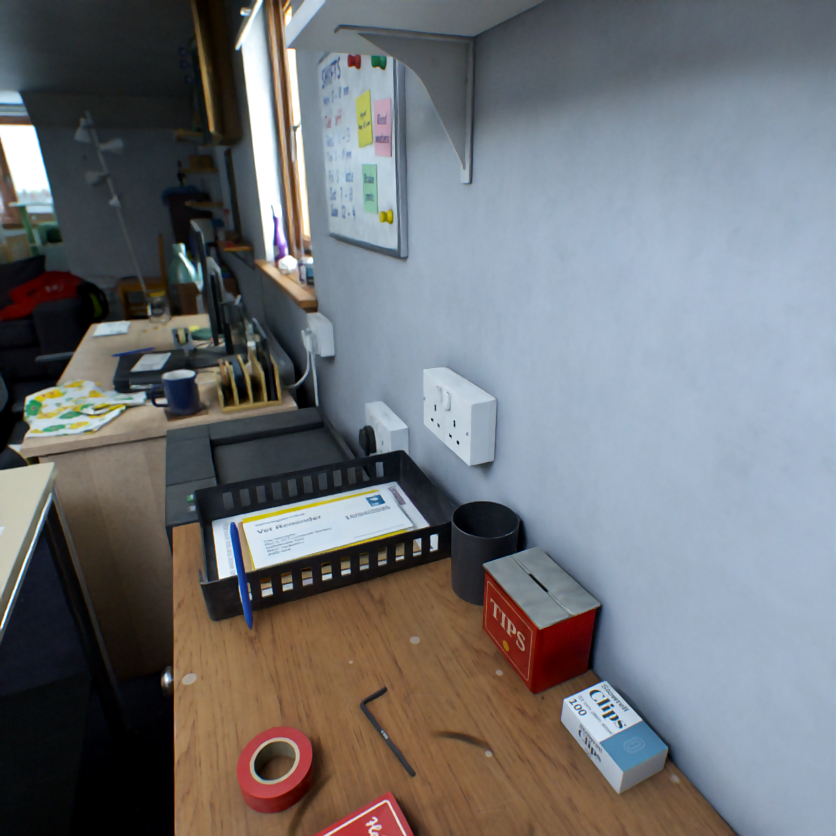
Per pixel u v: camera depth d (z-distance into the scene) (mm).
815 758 355
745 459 368
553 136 495
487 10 497
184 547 767
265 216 2242
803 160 304
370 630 620
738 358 360
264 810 438
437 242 753
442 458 862
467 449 684
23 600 1831
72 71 3922
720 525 395
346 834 407
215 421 1354
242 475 1092
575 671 552
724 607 403
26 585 1900
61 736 1124
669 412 422
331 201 1170
